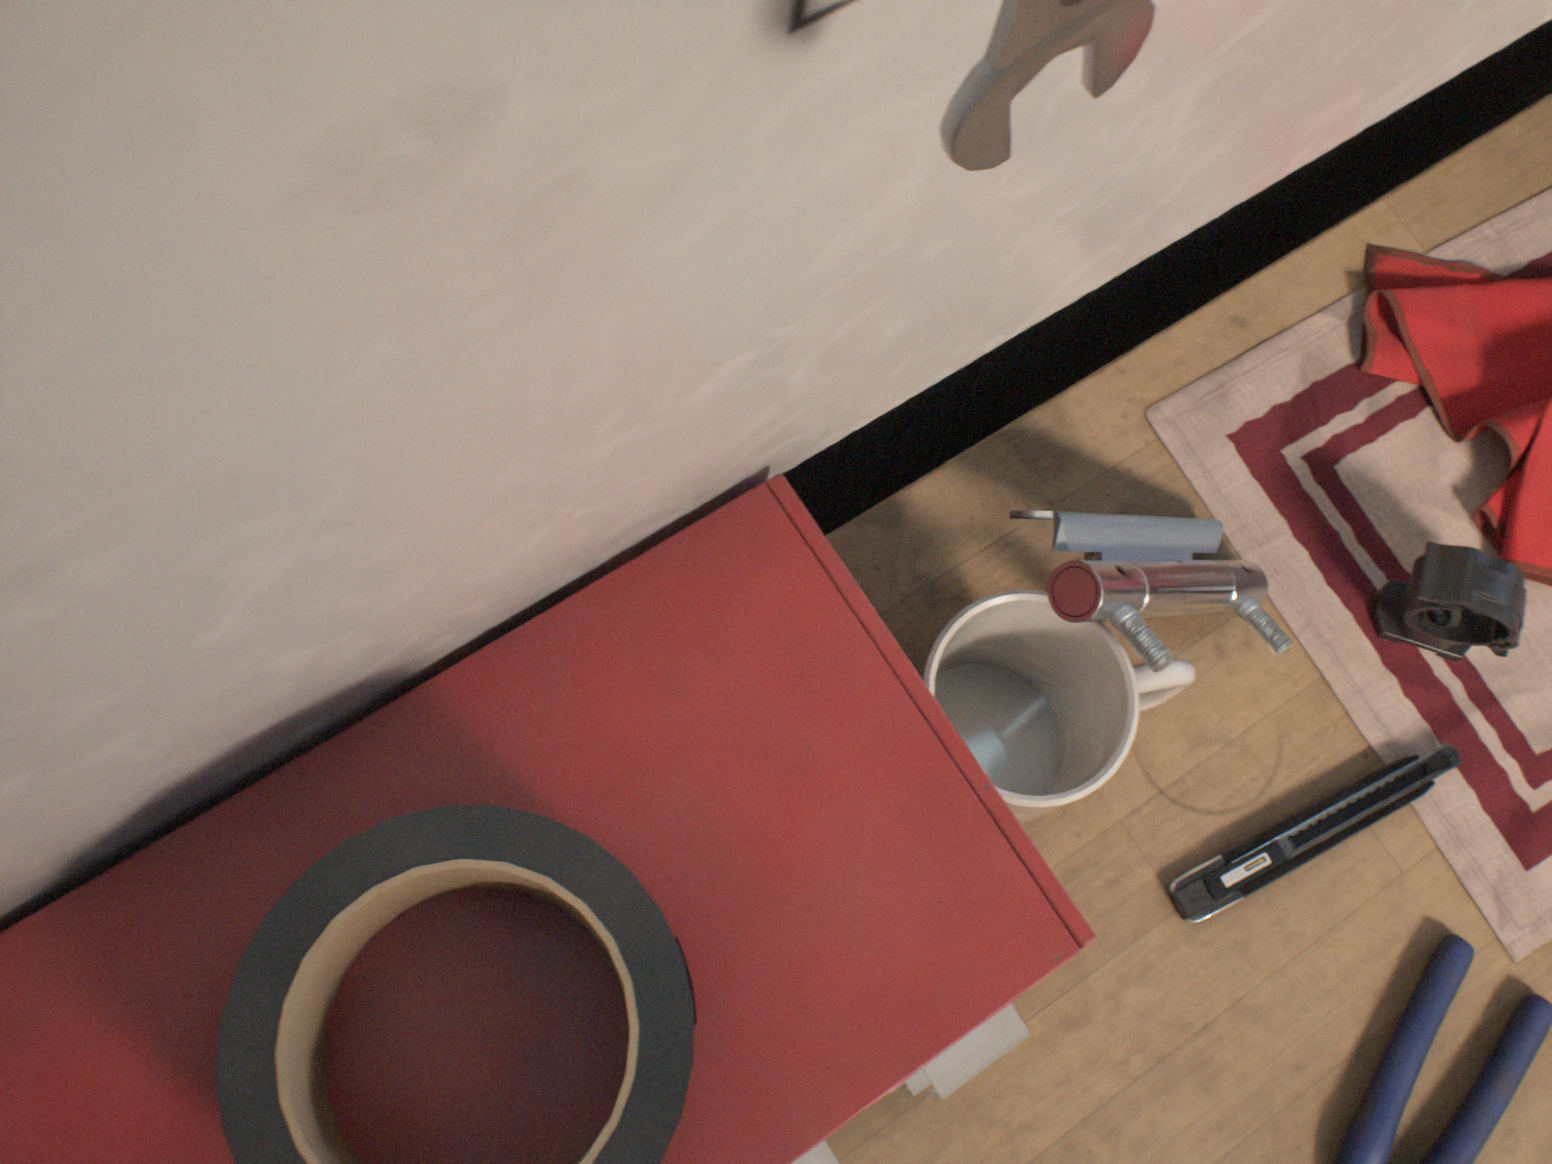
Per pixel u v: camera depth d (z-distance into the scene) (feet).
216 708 1.243
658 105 0.848
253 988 1.222
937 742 1.506
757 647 1.516
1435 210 2.594
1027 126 1.202
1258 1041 2.135
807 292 1.228
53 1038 1.338
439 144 0.757
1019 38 0.702
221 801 1.465
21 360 0.708
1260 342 2.478
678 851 1.446
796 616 1.530
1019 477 2.358
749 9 0.819
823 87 0.944
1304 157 1.811
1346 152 4.606
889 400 1.648
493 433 1.099
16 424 0.748
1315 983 2.169
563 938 1.411
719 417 1.363
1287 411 2.440
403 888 1.288
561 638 1.497
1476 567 2.163
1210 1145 2.085
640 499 1.431
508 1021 1.383
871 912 1.449
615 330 1.071
